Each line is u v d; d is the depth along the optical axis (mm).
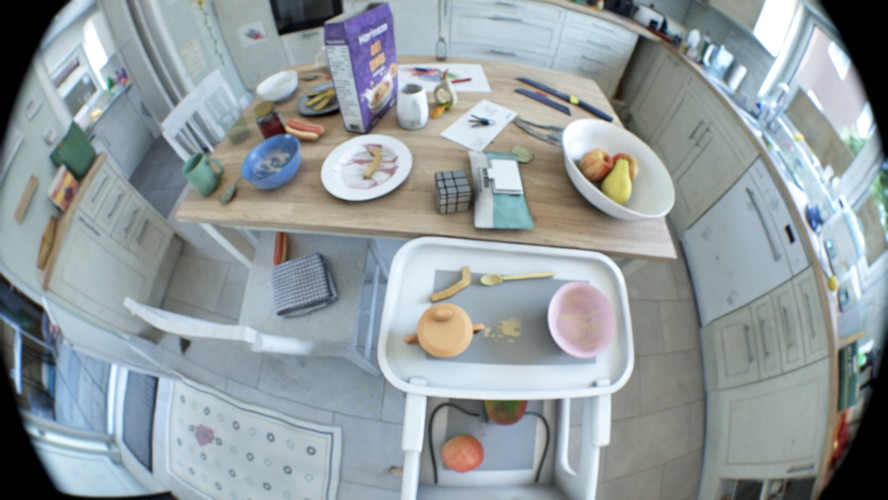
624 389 1011
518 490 418
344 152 582
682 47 1049
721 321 917
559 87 799
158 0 552
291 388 1001
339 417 961
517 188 484
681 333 1123
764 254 671
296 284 686
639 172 556
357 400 1002
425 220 516
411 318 452
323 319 712
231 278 1228
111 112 1135
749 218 773
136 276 886
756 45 592
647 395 985
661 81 1356
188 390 906
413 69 813
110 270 692
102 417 608
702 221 1140
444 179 491
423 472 460
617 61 1523
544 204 543
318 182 560
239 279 1228
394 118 668
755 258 731
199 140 1677
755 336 661
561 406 506
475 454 419
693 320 1154
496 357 423
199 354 1015
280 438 881
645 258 508
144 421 739
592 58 1574
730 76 935
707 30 1024
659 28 1337
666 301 1215
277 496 738
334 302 736
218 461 763
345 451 892
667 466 782
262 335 311
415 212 525
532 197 550
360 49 456
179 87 1206
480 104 707
